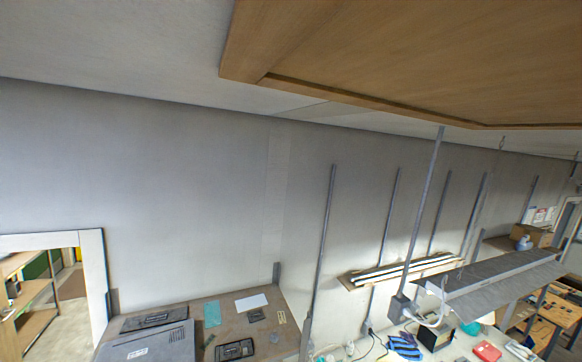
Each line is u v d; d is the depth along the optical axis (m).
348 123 0.939
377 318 1.745
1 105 0.630
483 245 2.228
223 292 1.094
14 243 0.708
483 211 2.041
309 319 0.832
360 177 1.285
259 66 0.252
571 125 0.425
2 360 1.523
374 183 1.346
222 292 1.092
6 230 0.702
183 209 0.913
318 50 0.209
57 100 0.676
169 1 0.162
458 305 0.853
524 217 2.498
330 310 1.477
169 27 0.205
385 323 1.814
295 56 0.230
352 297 1.541
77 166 0.735
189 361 0.734
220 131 0.897
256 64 0.246
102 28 0.223
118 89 0.634
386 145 1.308
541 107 0.333
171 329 0.842
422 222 1.669
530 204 2.475
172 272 0.961
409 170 1.453
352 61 0.228
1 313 1.512
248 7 0.137
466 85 0.267
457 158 1.649
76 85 0.640
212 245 1.007
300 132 1.049
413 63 0.217
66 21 0.215
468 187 1.821
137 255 0.884
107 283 0.854
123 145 0.774
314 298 1.358
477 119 0.492
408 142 1.381
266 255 1.146
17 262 2.053
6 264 2.011
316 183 1.164
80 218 0.775
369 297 1.627
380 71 0.249
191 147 0.867
